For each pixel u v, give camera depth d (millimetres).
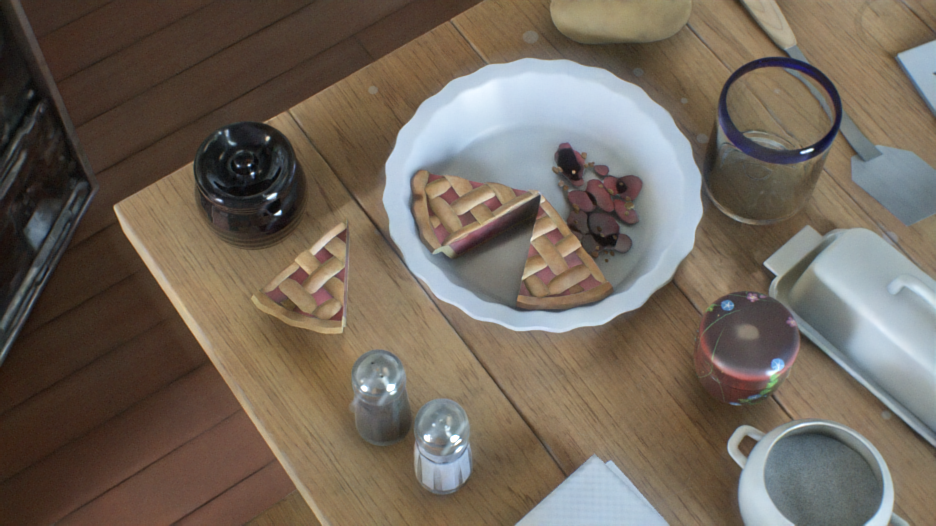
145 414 1935
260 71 2185
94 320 1998
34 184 1940
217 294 1162
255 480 1892
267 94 2166
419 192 1160
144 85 2174
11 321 1920
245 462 1904
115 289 2019
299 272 1137
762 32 1276
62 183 1965
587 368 1131
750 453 1046
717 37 1274
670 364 1133
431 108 1189
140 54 2200
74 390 1951
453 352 1138
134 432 1924
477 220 1152
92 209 2078
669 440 1104
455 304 1108
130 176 2102
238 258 1177
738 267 1171
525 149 1216
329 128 1233
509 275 1163
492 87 1205
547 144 1219
